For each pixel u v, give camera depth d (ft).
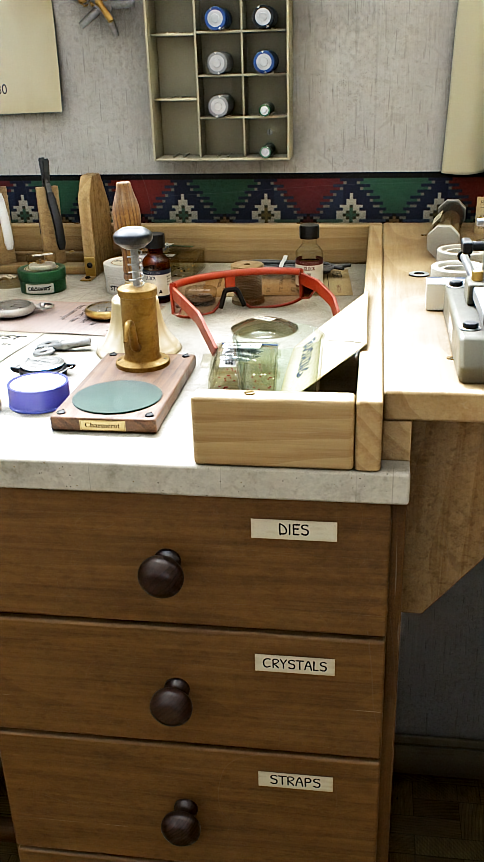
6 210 3.627
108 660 2.269
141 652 2.243
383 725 2.307
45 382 2.379
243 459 1.952
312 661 2.174
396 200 3.750
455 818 4.717
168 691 2.182
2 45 3.713
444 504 2.218
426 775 5.000
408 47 3.502
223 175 3.810
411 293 2.657
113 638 2.237
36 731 2.426
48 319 3.110
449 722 4.852
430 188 3.711
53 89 3.727
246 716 2.280
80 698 2.336
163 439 2.116
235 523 2.046
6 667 2.328
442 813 4.750
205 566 2.107
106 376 2.423
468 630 4.589
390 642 2.196
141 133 3.787
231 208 3.864
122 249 2.613
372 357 2.116
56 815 2.533
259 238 3.802
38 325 3.043
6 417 2.272
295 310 3.136
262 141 3.717
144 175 3.859
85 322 3.063
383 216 3.785
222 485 1.987
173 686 2.244
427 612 4.579
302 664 2.182
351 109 3.627
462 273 2.587
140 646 2.235
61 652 2.280
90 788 2.469
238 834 2.460
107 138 3.816
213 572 2.111
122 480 2.018
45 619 2.250
